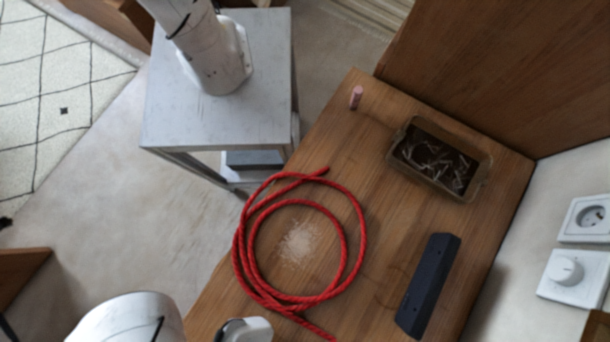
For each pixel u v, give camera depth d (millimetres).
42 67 1481
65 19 1565
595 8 298
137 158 1361
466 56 439
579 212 385
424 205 531
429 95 568
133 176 1338
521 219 504
